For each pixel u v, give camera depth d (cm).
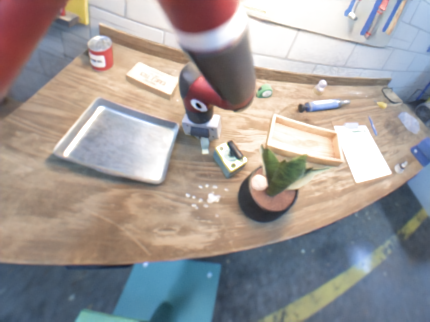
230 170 33.7
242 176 37.4
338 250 53.6
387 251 53.1
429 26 125.8
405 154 63.1
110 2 51.2
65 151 16.6
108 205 14.6
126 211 15.7
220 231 21.0
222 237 20.0
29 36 6.1
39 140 14.3
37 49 39.4
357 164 53.4
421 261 45.0
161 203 21.0
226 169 34.9
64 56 46.7
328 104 81.0
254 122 59.6
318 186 41.4
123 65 49.6
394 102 101.7
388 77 130.5
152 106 43.7
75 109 25.4
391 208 85.5
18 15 5.2
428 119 106.9
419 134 80.2
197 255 14.9
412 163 57.8
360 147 62.9
